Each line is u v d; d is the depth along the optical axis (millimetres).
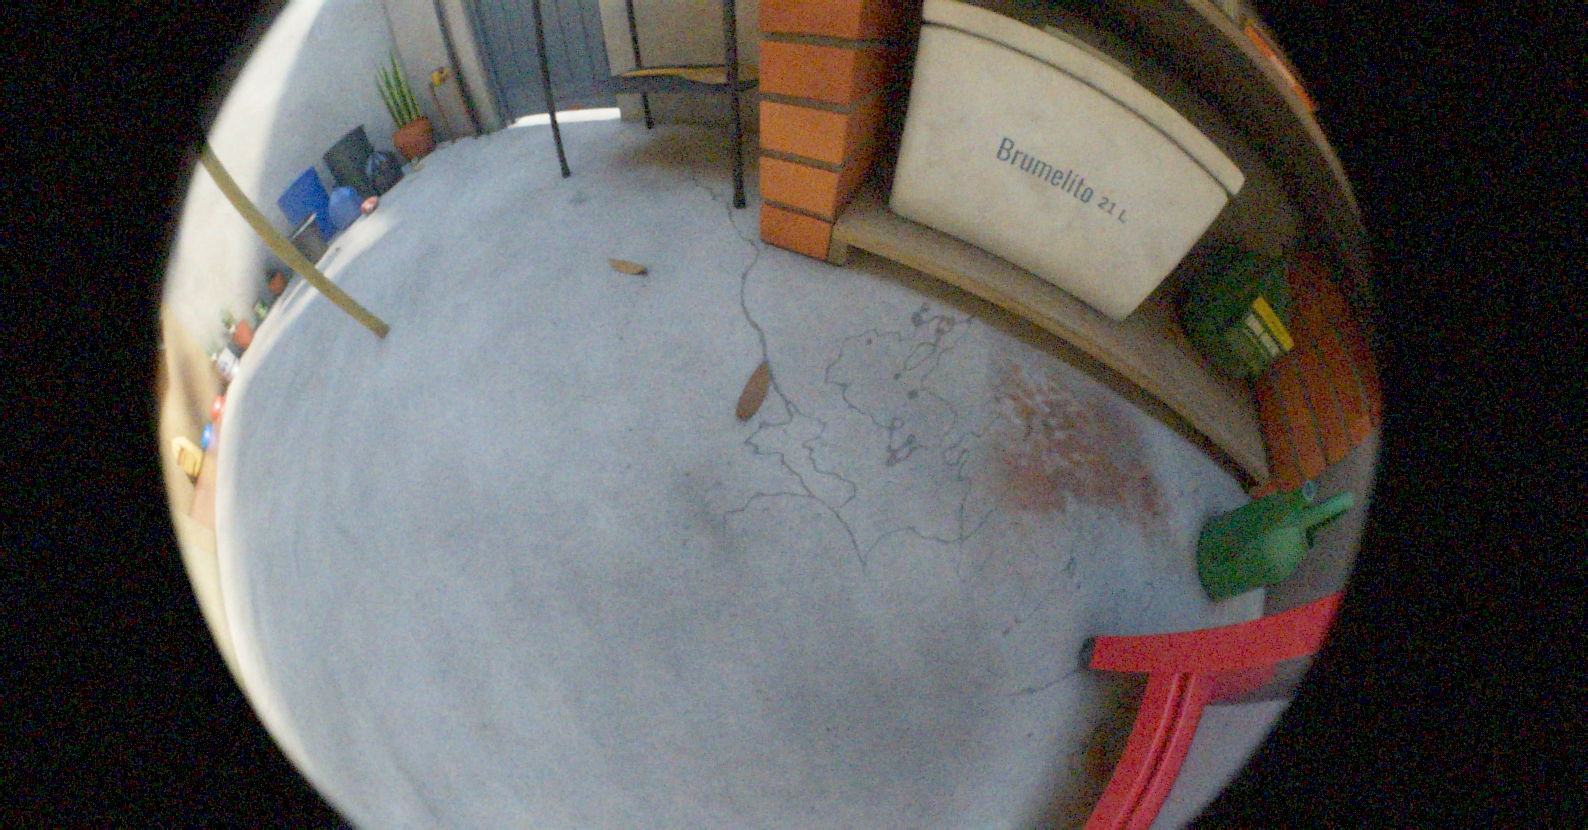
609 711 200
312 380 367
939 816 130
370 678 135
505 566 262
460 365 390
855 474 328
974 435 348
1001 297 379
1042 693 192
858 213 447
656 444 341
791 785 169
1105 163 227
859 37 226
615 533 292
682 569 278
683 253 499
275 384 352
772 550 290
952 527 297
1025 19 299
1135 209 238
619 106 855
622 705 205
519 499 301
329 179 770
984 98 259
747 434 349
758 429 352
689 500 312
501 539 276
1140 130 170
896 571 278
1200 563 213
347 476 278
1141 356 331
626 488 316
